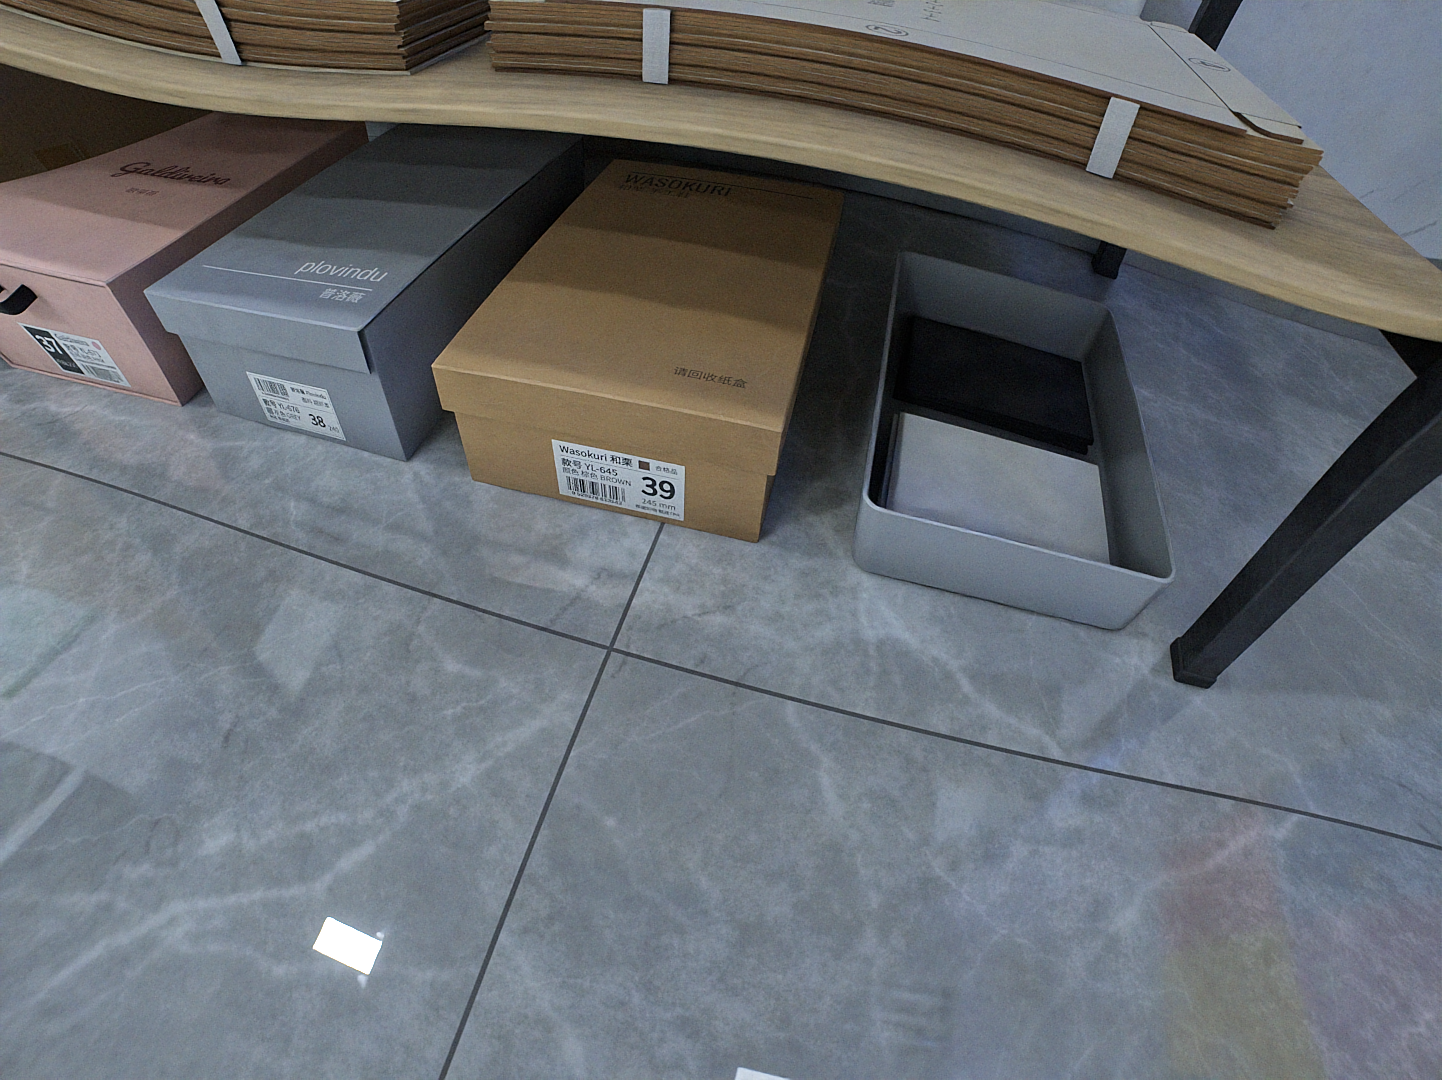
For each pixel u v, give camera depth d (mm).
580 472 420
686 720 360
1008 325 584
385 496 437
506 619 388
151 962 257
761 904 305
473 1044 254
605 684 369
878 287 634
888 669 386
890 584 423
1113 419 495
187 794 304
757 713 365
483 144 546
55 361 479
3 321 456
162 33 298
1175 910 305
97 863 279
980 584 404
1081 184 250
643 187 528
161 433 462
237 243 433
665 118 251
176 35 297
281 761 322
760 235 486
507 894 297
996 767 353
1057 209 233
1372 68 540
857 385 538
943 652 395
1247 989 281
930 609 413
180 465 443
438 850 306
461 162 520
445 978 270
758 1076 257
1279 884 313
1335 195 295
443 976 271
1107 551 425
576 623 391
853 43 251
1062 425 500
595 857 312
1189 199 255
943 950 294
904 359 536
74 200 467
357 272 408
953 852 324
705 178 545
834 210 523
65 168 502
